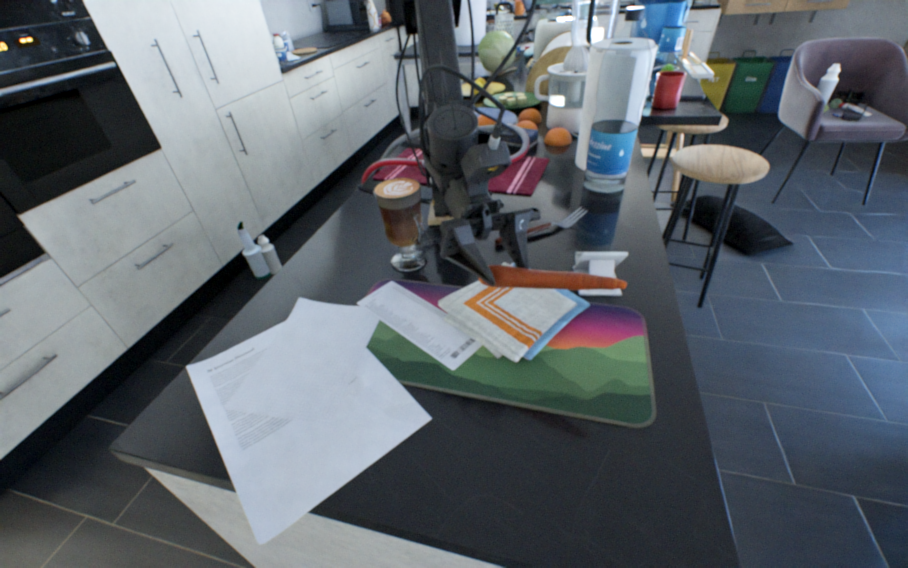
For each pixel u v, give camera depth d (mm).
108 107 1526
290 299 683
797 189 2643
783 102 2454
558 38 1614
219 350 601
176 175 1839
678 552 361
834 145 3124
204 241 2024
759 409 1449
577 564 359
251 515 409
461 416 484
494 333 567
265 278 2304
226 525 597
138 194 1684
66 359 1498
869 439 1337
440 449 454
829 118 2284
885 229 2232
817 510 1186
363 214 899
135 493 1378
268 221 2451
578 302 601
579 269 680
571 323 588
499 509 400
